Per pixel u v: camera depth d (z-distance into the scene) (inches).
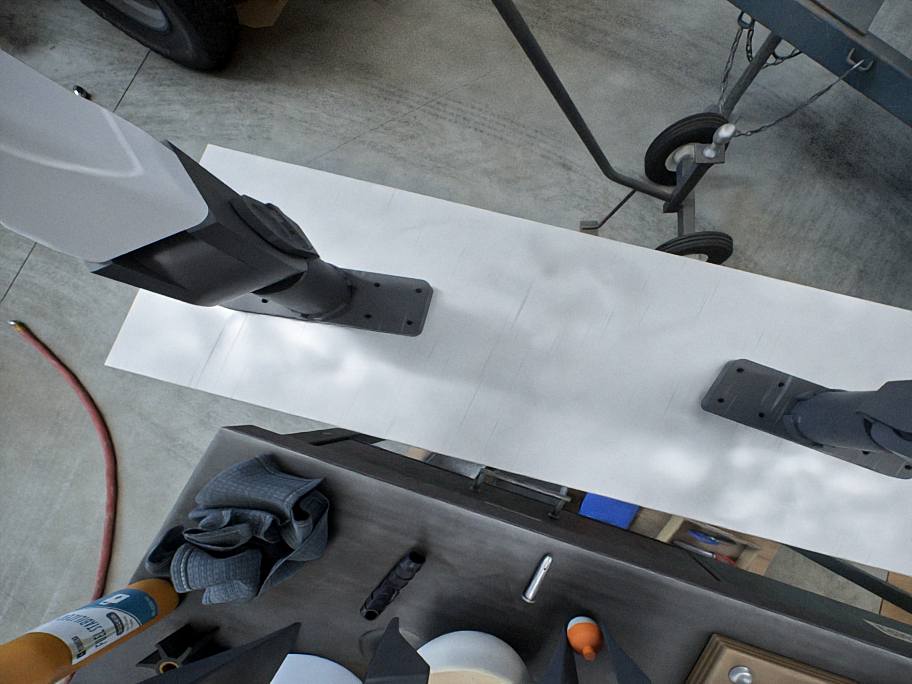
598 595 10.86
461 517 11.04
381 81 46.40
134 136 4.68
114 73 47.44
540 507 15.86
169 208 4.82
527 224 11.09
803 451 10.69
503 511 12.00
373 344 11.13
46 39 47.82
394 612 11.03
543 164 45.55
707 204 44.85
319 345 11.18
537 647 10.88
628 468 10.83
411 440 11.03
